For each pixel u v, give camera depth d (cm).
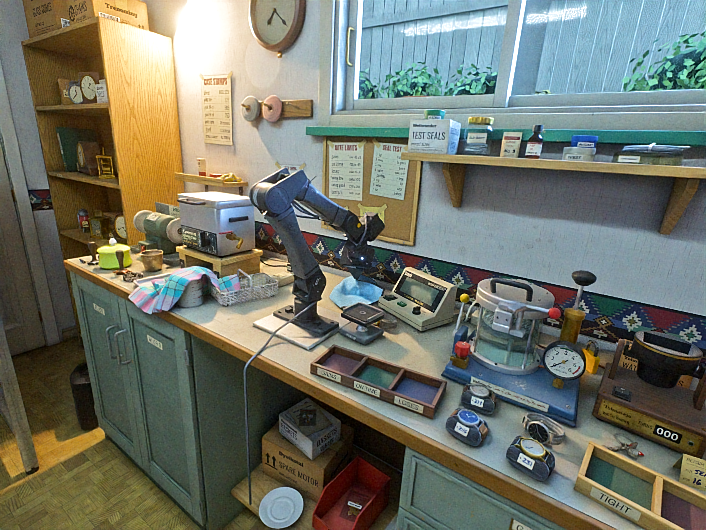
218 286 111.9
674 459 60.8
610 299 93.4
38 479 146.0
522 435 64.2
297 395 153.0
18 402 139.3
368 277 124.3
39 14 176.0
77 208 223.1
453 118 104.4
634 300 90.6
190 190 185.8
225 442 123.0
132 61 155.8
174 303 102.5
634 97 89.0
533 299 74.5
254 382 129.0
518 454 56.5
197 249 130.9
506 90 101.3
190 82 167.5
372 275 133.6
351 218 98.4
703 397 63.7
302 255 90.2
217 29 150.6
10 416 140.3
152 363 119.8
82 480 146.7
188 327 98.2
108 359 141.4
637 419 64.4
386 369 79.8
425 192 115.2
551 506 51.7
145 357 121.8
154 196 175.3
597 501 52.1
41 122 200.9
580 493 53.5
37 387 199.2
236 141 158.8
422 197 116.1
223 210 121.2
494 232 106.0
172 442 124.5
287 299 116.7
